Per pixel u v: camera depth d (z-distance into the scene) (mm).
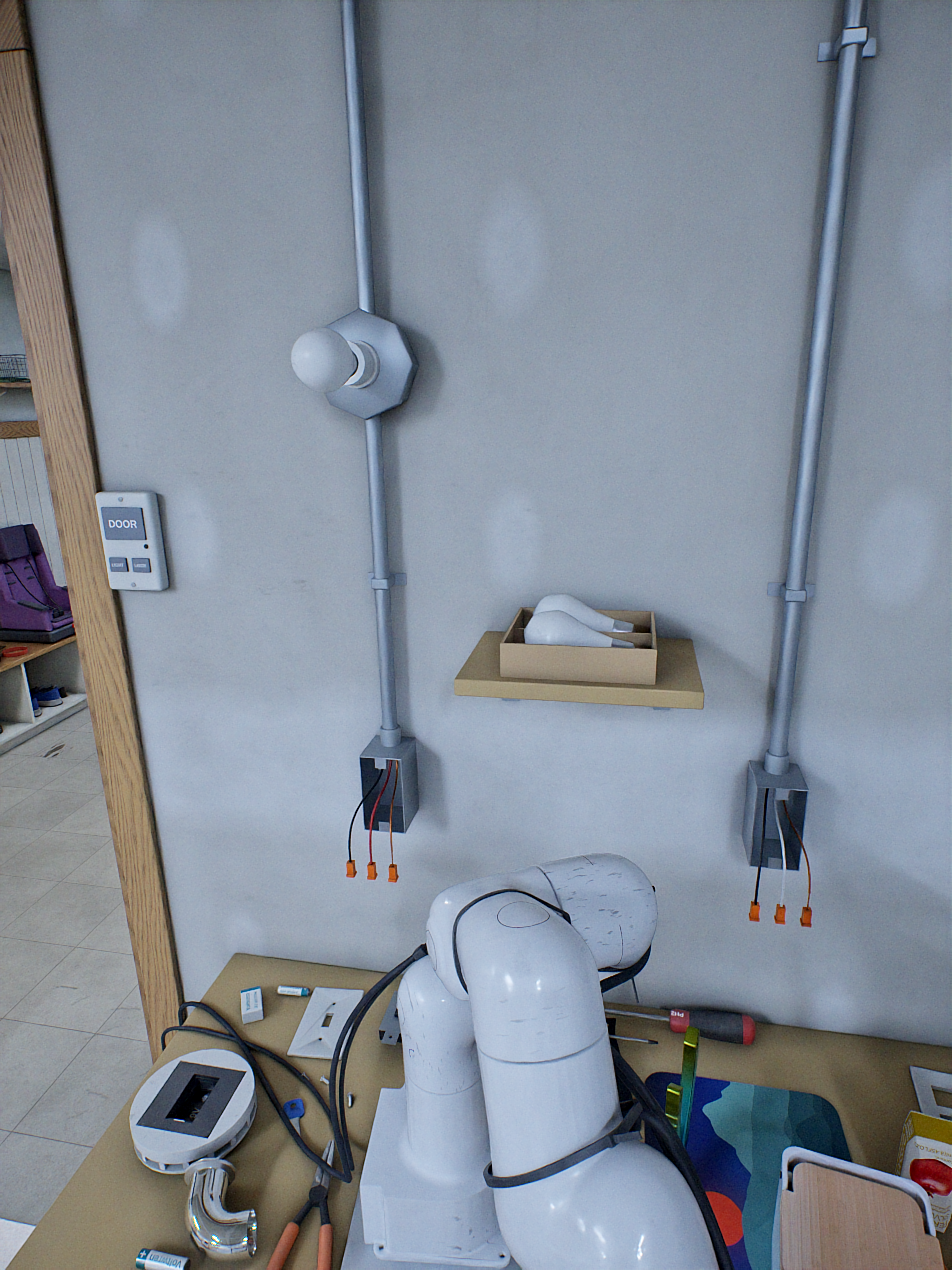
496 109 752
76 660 4398
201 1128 815
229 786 1051
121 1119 870
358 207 776
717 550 832
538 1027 418
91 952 2454
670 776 918
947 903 895
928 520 781
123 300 883
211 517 940
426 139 772
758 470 800
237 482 920
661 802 930
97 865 2921
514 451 844
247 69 786
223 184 824
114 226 860
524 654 744
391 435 866
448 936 506
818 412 747
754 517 814
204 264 853
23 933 2549
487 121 757
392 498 887
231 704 1012
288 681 985
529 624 765
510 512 865
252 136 804
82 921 2603
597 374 804
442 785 984
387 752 931
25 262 881
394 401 807
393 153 782
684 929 975
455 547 889
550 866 554
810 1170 679
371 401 808
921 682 829
